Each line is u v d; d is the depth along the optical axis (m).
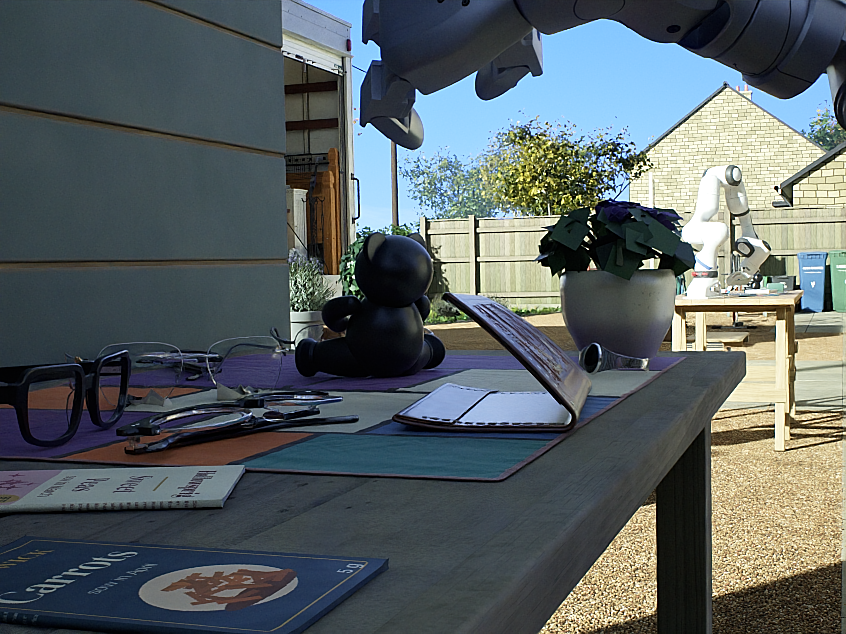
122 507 0.423
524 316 20.525
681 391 0.768
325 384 0.851
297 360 0.896
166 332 1.105
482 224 22.423
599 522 0.431
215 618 0.285
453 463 0.505
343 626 0.284
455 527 0.388
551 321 18.622
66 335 0.962
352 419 0.650
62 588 0.312
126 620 0.282
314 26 10.529
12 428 0.650
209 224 1.183
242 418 0.551
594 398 0.731
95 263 1.007
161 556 0.347
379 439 0.579
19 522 0.409
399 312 0.872
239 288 1.239
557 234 0.965
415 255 0.860
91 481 0.465
